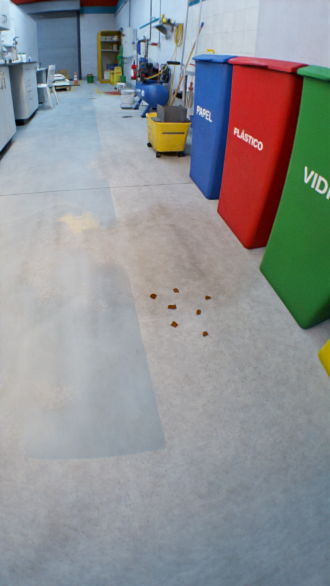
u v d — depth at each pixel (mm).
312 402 588
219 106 1356
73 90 6944
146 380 736
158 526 329
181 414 633
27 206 1624
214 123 1448
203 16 2371
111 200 1692
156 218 1521
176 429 593
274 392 653
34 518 328
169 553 233
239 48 1887
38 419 608
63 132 3084
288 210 910
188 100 2756
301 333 832
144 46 4816
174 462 505
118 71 7730
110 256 1245
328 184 693
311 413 555
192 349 827
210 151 1561
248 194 1201
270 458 464
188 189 1833
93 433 585
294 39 1257
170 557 217
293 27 1228
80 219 1507
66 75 7264
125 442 564
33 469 470
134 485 450
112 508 386
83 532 307
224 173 1425
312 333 823
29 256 1230
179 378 737
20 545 221
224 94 1302
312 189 770
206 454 516
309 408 573
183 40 3029
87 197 1724
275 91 877
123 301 1017
